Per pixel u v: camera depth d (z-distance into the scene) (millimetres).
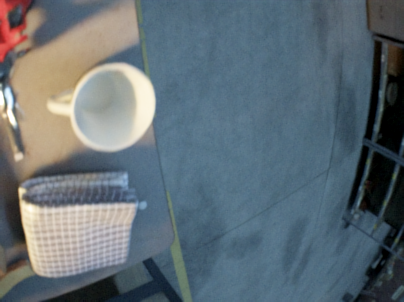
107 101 364
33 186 347
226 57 1347
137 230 501
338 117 2216
